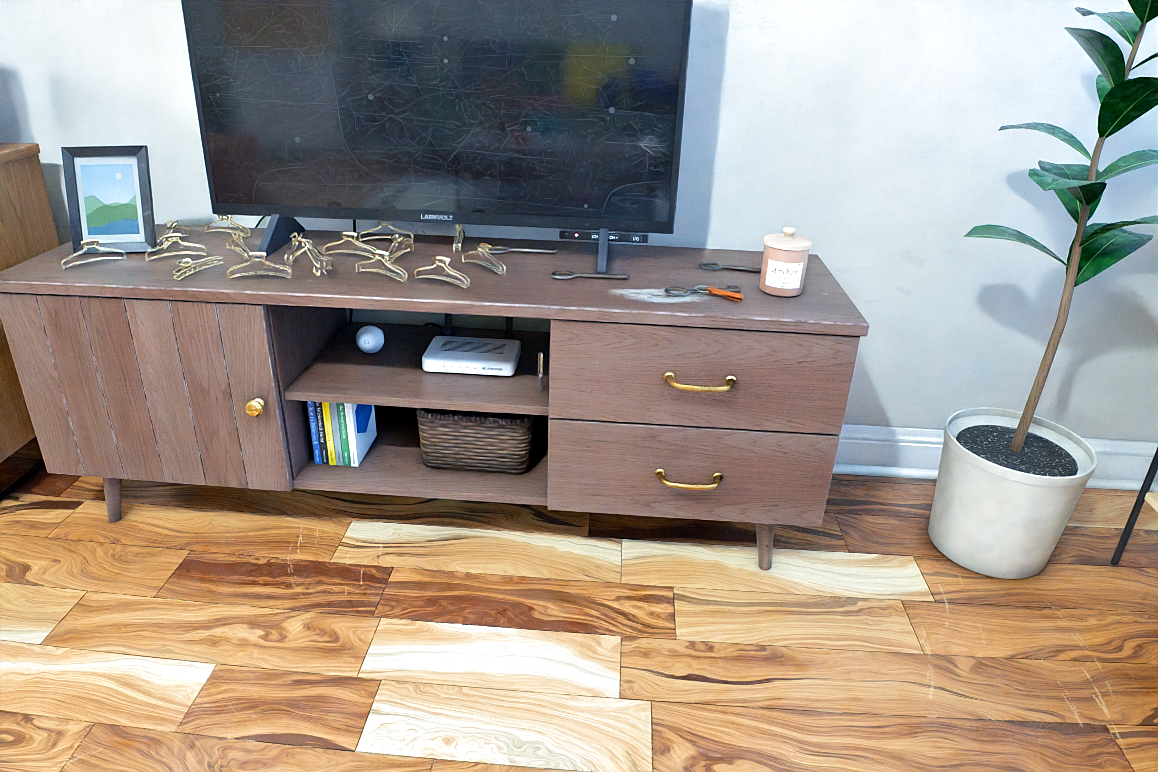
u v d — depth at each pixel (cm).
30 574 153.4
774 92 163.2
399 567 160.9
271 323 143.2
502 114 148.6
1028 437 169.0
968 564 164.6
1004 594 158.2
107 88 171.4
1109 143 162.4
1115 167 139.7
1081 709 131.0
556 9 139.8
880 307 182.2
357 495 183.6
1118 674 138.3
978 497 157.5
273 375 146.0
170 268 148.1
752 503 150.8
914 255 176.3
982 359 186.1
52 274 143.4
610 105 146.5
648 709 129.9
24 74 171.0
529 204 155.9
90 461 157.3
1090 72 156.6
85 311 142.2
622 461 148.6
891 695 133.6
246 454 153.7
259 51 146.1
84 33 166.3
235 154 155.1
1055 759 121.6
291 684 131.7
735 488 149.6
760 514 151.8
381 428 178.6
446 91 147.3
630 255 164.4
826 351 136.1
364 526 172.9
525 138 150.3
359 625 145.2
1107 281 175.6
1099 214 169.1
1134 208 167.9
